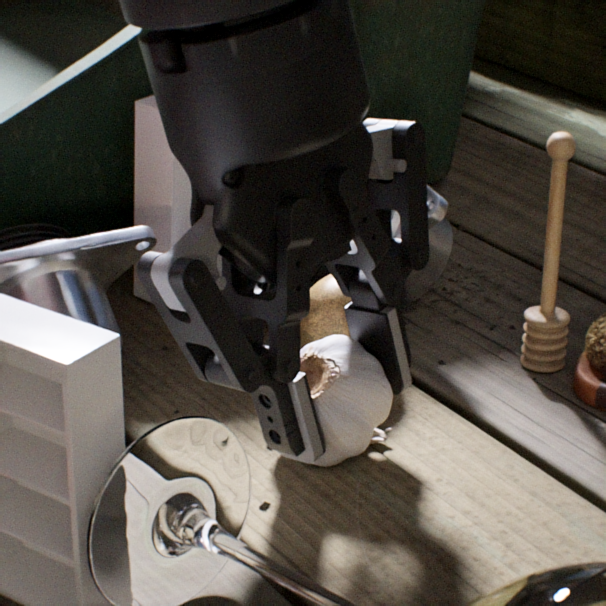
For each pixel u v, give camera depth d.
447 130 0.850
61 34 1.179
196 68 0.485
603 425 0.616
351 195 0.537
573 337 0.693
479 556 0.529
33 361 0.488
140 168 0.695
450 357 0.672
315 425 0.554
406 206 0.574
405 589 0.510
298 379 0.543
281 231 0.520
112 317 0.623
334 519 0.550
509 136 0.980
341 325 0.622
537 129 0.981
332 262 0.574
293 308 0.527
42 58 1.113
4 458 0.487
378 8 0.778
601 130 0.981
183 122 0.501
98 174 0.725
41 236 0.655
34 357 0.450
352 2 0.766
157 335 0.691
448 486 0.572
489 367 0.664
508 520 0.551
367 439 0.570
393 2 0.782
